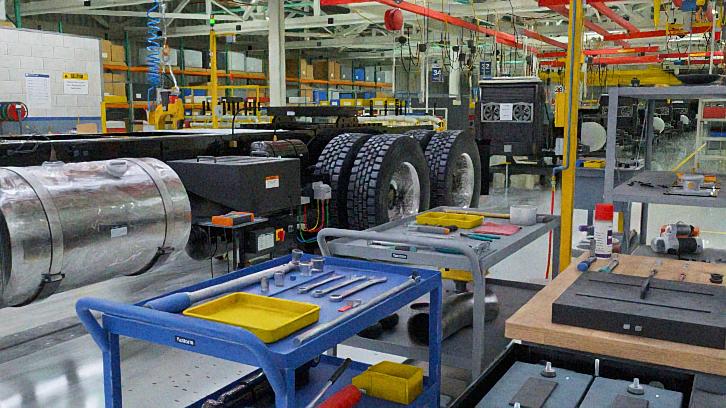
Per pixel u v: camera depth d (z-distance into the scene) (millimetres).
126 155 3942
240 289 1900
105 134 4837
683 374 1408
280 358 1320
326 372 2163
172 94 6478
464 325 2568
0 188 2724
